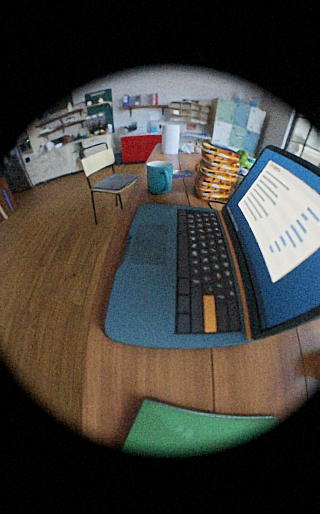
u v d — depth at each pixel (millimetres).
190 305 205
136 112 2145
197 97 1842
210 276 234
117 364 160
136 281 225
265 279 183
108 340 180
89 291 998
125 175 1245
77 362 664
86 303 937
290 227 151
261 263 198
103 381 140
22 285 934
